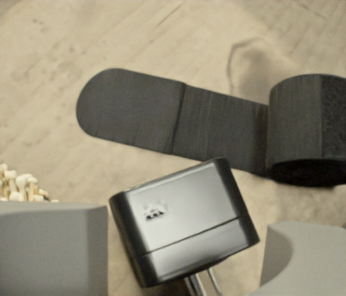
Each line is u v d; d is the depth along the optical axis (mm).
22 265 59
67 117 234
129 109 239
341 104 188
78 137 231
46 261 65
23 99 234
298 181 227
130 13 263
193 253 149
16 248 58
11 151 223
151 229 150
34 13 255
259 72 260
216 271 216
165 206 154
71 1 262
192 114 243
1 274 53
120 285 207
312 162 190
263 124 247
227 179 161
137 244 149
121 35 257
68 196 219
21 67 241
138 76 247
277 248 60
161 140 235
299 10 285
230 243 152
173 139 236
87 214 78
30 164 222
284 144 196
